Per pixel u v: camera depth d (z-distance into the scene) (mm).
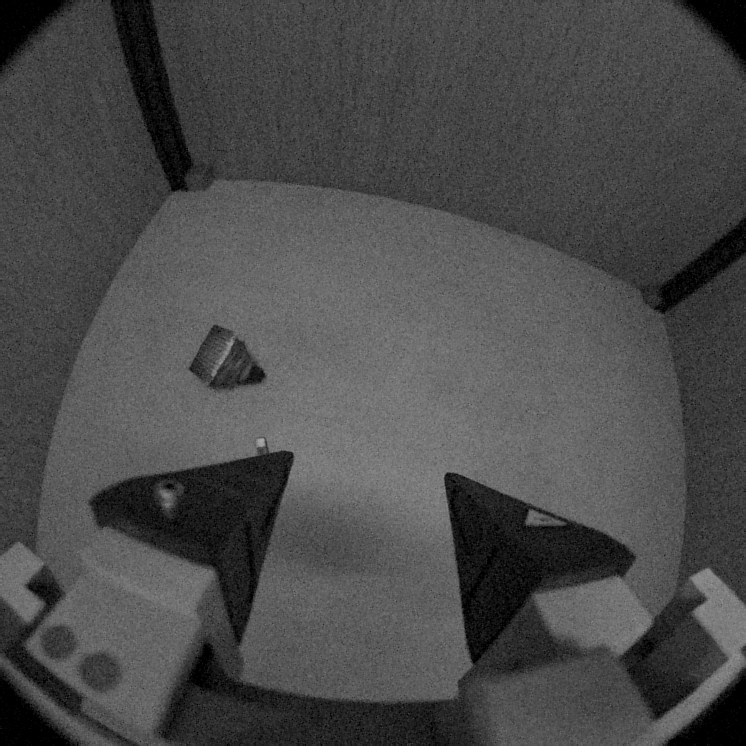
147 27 149
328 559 280
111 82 181
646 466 359
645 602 275
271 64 255
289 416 328
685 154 212
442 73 255
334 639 246
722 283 318
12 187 127
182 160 390
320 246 414
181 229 402
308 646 239
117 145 258
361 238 428
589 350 416
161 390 316
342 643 245
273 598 256
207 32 192
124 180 306
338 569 277
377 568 282
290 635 241
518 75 230
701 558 259
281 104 317
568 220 420
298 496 300
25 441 214
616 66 163
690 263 377
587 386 392
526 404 368
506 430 353
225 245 398
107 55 143
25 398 216
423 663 242
